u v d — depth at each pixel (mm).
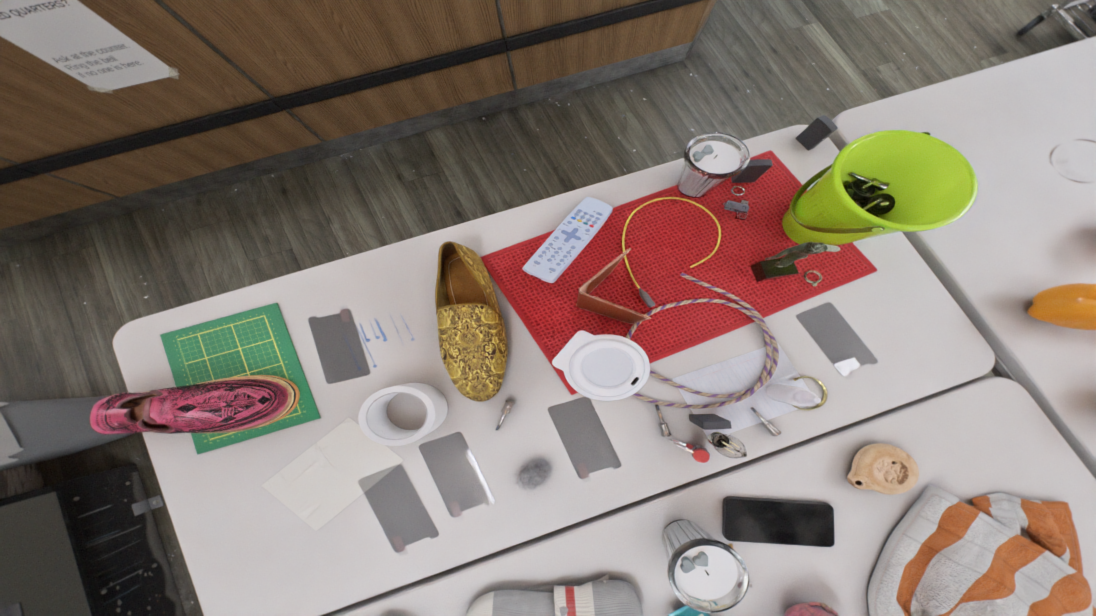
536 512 491
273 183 1485
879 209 499
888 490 478
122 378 1333
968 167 418
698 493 498
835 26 1664
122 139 1132
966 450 513
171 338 525
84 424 1156
